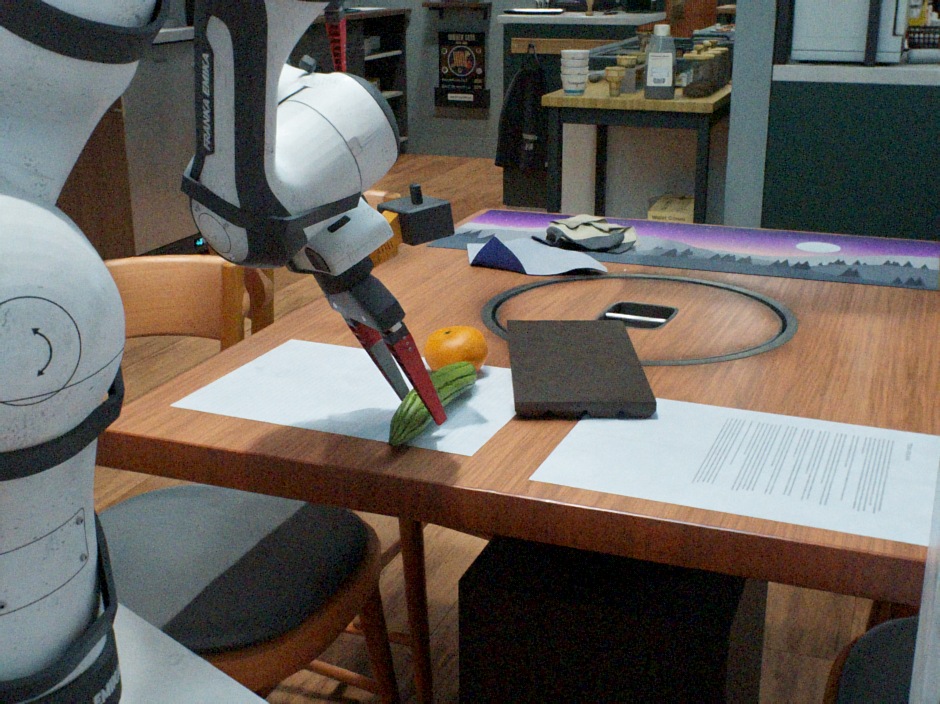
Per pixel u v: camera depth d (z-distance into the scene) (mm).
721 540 960
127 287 1629
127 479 2841
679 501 1005
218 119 839
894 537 942
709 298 1596
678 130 3796
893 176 3035
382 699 1728
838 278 1681
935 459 1086
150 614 1383
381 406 1217
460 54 7072
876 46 2994
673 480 1045
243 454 1109
